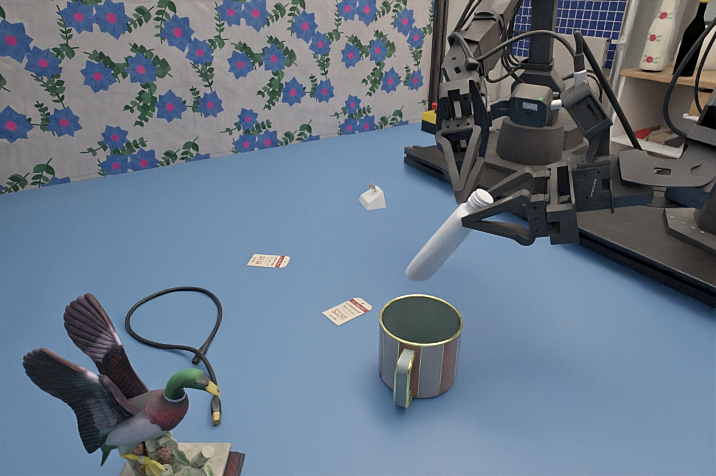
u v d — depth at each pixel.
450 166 0.569
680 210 0.798
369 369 0.550
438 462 0.443
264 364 0.557
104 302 0.665
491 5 0.708
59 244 0.812
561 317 0.635
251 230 0.857
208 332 0.608
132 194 1.003
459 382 0.532
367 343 0.589
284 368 0.551
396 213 0.920
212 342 0.591
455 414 0.493
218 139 1.201
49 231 0.854
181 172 1.118
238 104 1.193
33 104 0.973
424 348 0.476
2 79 0.932
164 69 1.074
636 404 0.504
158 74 1.072
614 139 2.412
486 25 0.692
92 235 0.841
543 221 0.471
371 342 0.591
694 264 0.663
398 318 0.558
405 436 0.469
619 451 0.454
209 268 0.744
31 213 0.920
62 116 1.008
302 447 0.458
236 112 1.198
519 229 0.491
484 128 0.627
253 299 0.671
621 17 2.686
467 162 0.564
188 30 1.069
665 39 2.139
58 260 0.765
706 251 0.694
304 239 0.827
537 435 0.470
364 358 0.566
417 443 0.462
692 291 0.670
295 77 1.243
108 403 0.352
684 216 0.778
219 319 0.623
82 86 1.005
